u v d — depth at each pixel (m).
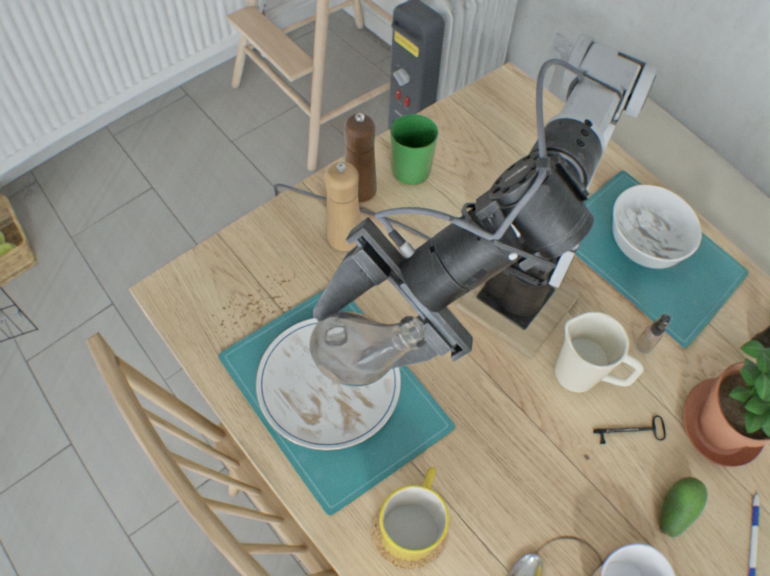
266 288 1.029
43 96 1.820
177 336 0.985
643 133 1.506
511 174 0.534
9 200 2.042
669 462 0.898
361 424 0.904
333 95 2.276
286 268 1.047
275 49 1.883
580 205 0.523
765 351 0.798
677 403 0.943
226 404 0.934
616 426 0.926
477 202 0.551
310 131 2.002
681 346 0.984
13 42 1.629
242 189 2.066
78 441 1.654
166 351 1.788
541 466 0.897
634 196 1.064
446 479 0.887
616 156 1.178
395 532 0.838
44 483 1.594
